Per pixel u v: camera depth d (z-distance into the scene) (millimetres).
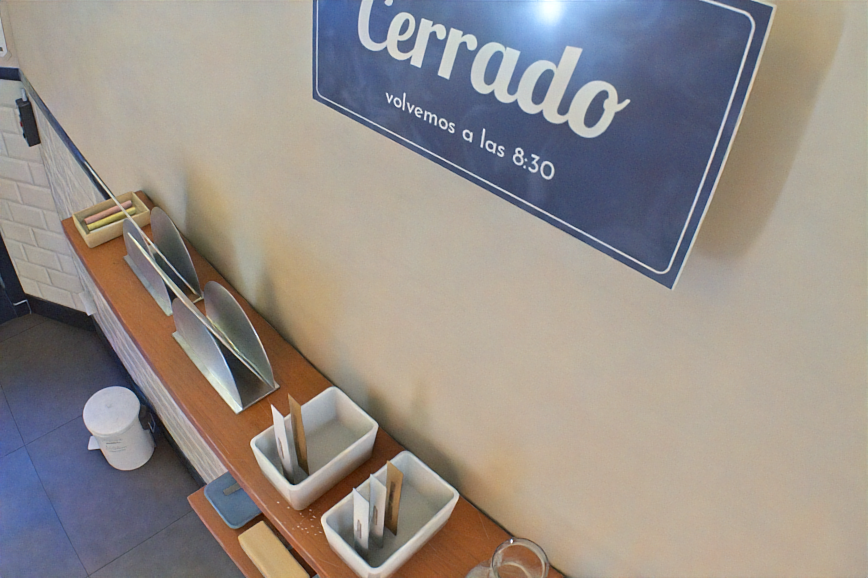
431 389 442
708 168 192
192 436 1372
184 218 727
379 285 440
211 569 1435
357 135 393
